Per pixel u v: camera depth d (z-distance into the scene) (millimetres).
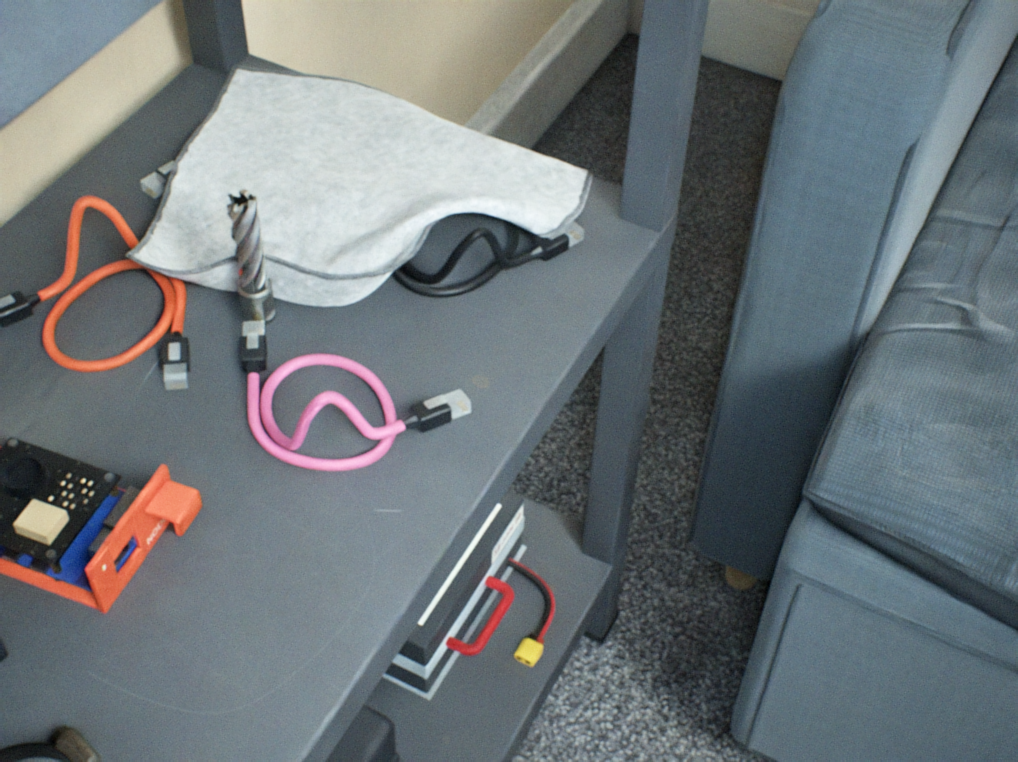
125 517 654
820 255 885
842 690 934
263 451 727
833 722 964
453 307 800
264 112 907
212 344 776
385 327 788
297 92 924
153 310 792
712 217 1561
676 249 1525
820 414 986
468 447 732
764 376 982
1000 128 1021
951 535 795
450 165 879
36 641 650
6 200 871
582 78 1703
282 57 1098
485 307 801
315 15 1119
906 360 874
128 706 630
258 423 733
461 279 815
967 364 863
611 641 1199
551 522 1139
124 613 661
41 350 770
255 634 655
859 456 822
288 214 838
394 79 1285
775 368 971
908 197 844
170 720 625
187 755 615
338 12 1150
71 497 679
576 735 1140
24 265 814
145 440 730
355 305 799
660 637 1203
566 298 807
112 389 753
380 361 771
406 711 1024
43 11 294
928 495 804
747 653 1195
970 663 851
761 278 923
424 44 1314
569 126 1662
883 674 900
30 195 890
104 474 689
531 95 1570
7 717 625
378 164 875
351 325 789
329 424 740
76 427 735
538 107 1604
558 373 768
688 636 1204
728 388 1014
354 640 654
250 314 778
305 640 654
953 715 894
